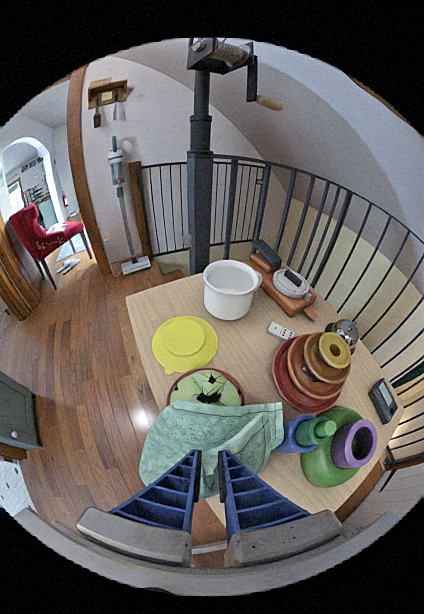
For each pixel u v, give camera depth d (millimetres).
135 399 821
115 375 895
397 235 610
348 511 293
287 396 210
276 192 1570
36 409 657
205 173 267
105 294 1301
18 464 337
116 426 715
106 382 862
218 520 426
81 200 875
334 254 1470
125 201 1083
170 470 54
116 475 543
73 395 780
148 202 1180
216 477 68
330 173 741
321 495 125
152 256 1508
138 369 931
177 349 268
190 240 396
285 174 1227
